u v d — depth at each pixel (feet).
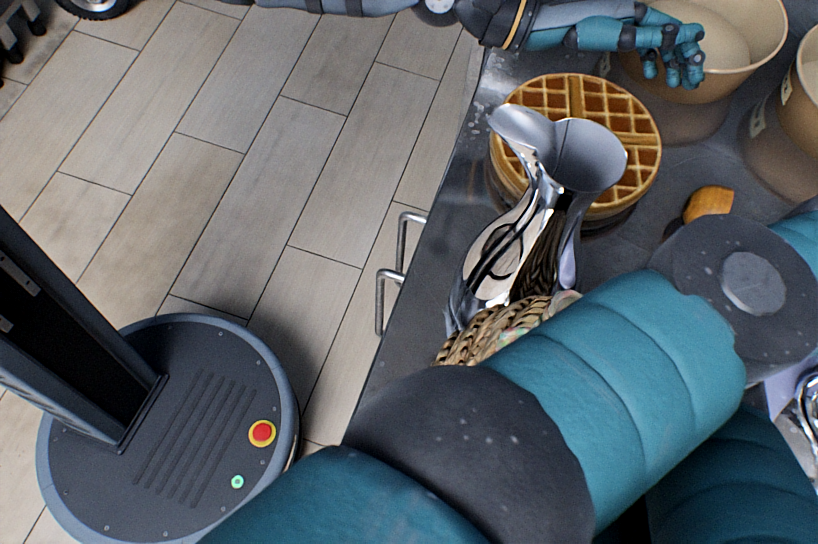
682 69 2.167
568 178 1.587
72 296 2.983
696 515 0.205
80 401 3.373
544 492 0.164
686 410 0.196
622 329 0.201
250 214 5.551
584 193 1.370
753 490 0.207
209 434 4.045
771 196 2.407
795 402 2.022
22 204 5.454
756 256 0.225
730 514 0.197
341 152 5.884
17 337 2.740
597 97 2.398
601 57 2.650
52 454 3.945
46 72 6.042
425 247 2.227
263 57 6.294
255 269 5.334
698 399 0.200
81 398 3.363
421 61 6.405
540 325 0.213
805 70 2.636
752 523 0.192
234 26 6.435
